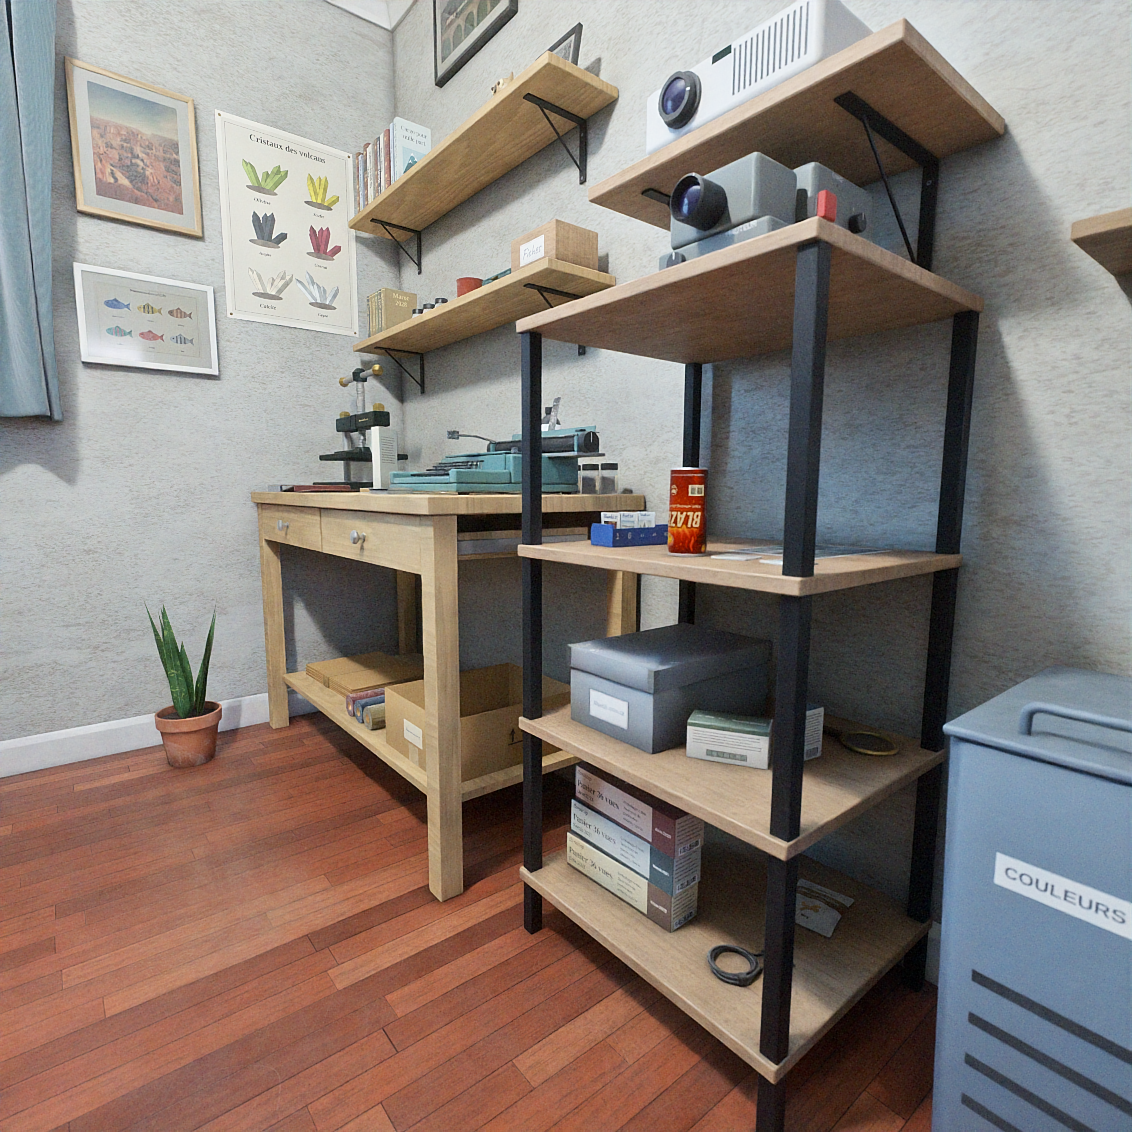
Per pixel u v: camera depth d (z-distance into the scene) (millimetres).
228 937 1144
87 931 1159
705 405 1322
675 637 1150
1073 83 829
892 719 1073
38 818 1553
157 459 1934
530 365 1026
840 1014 846
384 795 1674
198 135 1916
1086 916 543
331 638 2322
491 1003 1000
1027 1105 593
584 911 1034
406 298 2136
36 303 1624
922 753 968
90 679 1886
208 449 2016
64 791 1691
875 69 750
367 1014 978
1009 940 591
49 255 1603
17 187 1557
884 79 768
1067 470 865
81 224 1768
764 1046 770
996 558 938
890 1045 927
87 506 1840
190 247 1932
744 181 782
